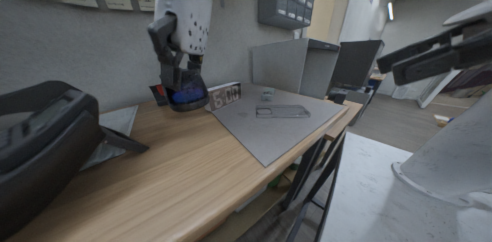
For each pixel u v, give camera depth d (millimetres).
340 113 298
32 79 285
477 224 173
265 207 582
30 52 269
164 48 123
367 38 2207
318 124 247
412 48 137
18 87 279
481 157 161
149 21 392
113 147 200
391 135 1478
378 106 2453
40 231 89
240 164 163
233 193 126
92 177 141
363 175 275
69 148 93
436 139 204
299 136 212
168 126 270
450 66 90
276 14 544
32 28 259
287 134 219
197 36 161
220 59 627
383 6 2064
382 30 2884
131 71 424
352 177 274
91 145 117
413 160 239
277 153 176
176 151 190
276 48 531
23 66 271
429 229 168
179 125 272
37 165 78
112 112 378
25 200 79
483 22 97
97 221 96
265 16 595
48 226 92
